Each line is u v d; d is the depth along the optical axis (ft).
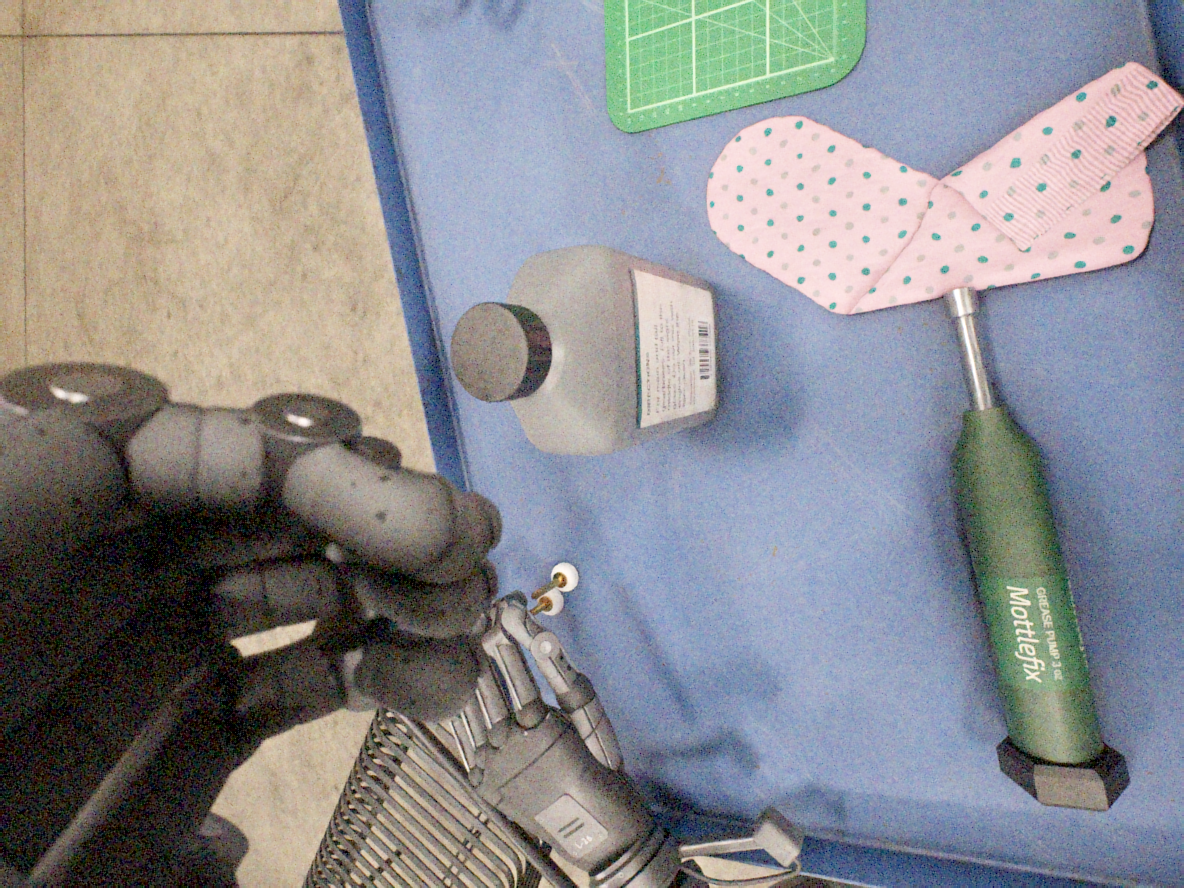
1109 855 1.118
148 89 7.418
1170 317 1.003
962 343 1.084
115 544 0.263
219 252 7.036
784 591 1.365
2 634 0.214
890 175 1.173
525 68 1.558
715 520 1.429
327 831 4.694
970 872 1.207
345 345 6.135
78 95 8.272
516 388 0.771
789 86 1.246
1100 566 1.081
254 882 8.085
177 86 7.113
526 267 0.947
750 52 1.277
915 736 1.261
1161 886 1.085
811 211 1.245
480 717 1.346
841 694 1.326
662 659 1.536
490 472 1.751
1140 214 0.986
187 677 0.366
